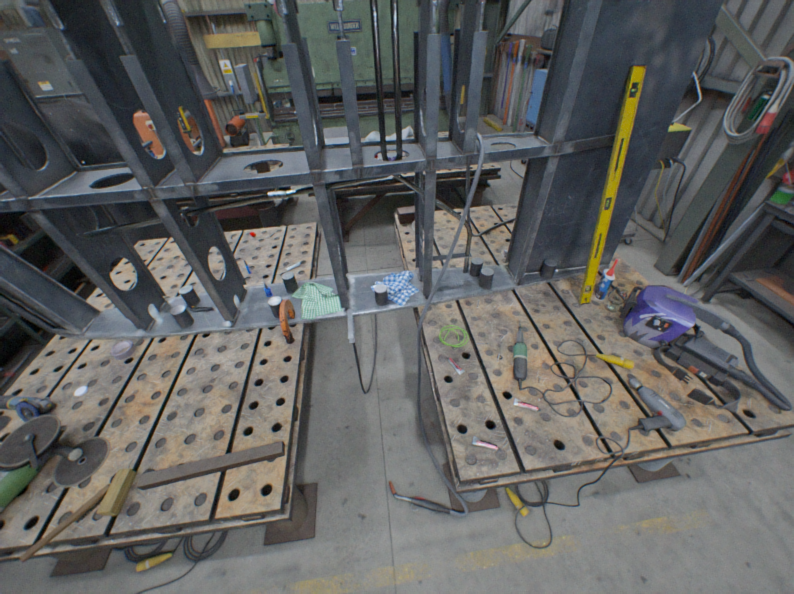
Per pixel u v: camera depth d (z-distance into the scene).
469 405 1.466
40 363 1.747
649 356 1.622
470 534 1.746
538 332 1.797
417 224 1.926
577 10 1.229
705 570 1.586
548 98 1.487
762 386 1.419
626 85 1.403
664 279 3.252
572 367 1.594
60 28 0.942
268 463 1.310
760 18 2.739
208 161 1.451
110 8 0.930
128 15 1.013
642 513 1.781
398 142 1.434
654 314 1.542
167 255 2.510
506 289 2.027
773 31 2.653
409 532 1.765
